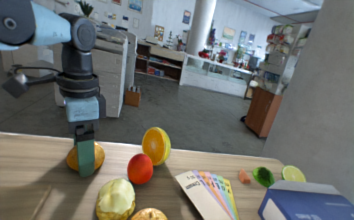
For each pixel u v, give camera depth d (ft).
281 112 5.891
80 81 0.884
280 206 0.999
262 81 10.310
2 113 6.443
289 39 9.015
